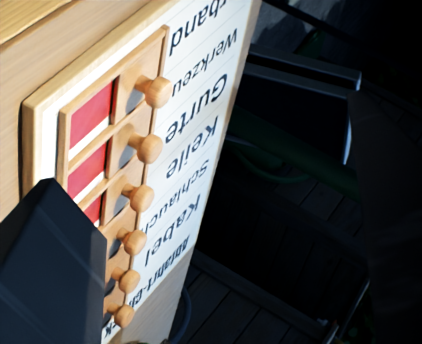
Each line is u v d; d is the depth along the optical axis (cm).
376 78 558.5
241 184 343.3
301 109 166.8
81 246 8.1
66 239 7.9
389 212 5.3
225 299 302.7
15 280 7.2
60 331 7.6
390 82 554.3
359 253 325.5
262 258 360.4
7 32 33.3
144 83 41.6
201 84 51.2
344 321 347.6
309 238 336.4
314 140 180.0
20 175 39.0
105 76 38.8
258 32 316.6
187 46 46.1
